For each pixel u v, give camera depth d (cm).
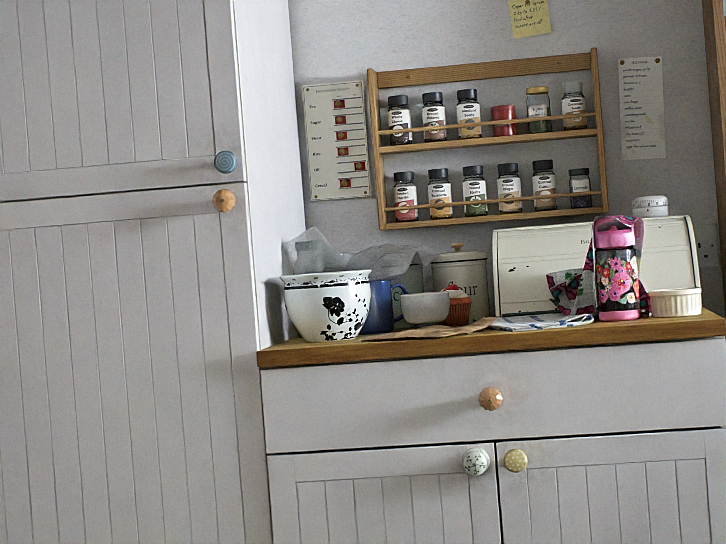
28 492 264.5
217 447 260.0
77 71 261.8
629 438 250.0
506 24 309.9
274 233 280.4
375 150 306.5
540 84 309.3
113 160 261.3
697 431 248.6
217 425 259.9
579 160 308.7
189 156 259.6
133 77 260.5
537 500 252.2
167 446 261.1
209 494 260.3
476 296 293.6
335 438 256.3
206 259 259.5
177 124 259.7
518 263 279.4
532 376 251.8
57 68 262.2
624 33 306.9
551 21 308.7
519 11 309.2
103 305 262.0
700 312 262.5
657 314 262.3
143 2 260.0
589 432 250.8
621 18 306.9
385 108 313.6
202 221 259.5
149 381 261.3
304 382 256.7
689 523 249.1
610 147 307.8
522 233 286.5
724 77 284.4
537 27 308.6
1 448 264.9
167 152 260.0
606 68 307.5
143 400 261.5
